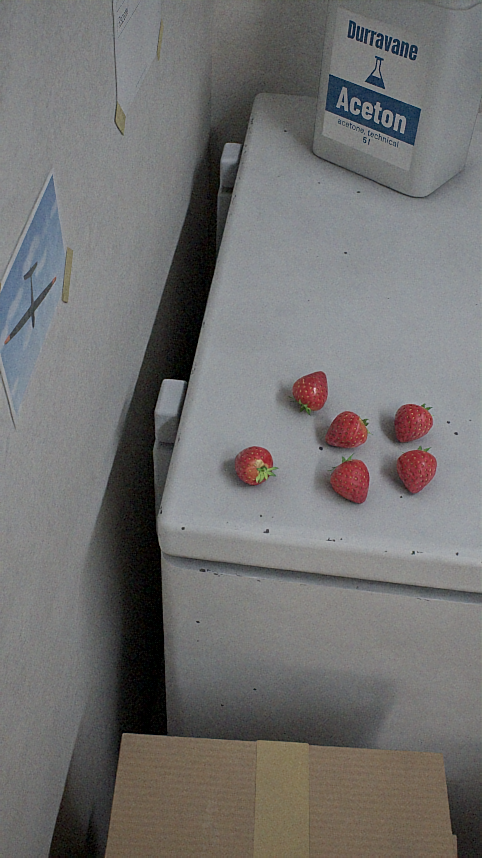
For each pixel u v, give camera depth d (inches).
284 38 52.06
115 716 44.82
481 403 33.69
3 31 18.44
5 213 19.91
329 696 36.20
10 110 19.44
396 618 31.51
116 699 44.52
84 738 36.92
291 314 37.05
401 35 39.45
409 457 29.91
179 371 55.11
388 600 30.76
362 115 43.16
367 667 34.18
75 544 31.06
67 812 35.01
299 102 50.99
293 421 32.59
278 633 33.17
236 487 30.23
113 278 32.36
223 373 34.28
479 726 36.56
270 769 31.00
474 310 37.77
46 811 31.14
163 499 30.01
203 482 30.33
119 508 39.16
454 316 37.42
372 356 35.36
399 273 39.44
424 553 28.83
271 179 44.73
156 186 39.19
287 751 31.49
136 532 44.93
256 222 41.88
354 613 31.59
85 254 27.75
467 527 29.41
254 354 35.15
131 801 30.02
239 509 29.56
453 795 41.77
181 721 39.53
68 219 25.28
